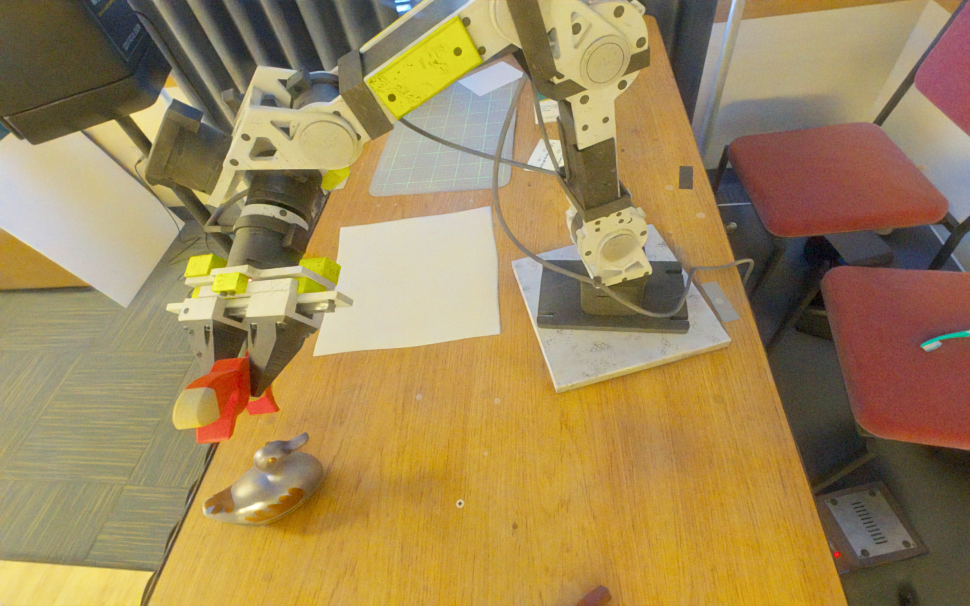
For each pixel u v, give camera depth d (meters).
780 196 1.161
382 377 0.686
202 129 0.385
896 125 1.827
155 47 1.108
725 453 0.550
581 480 0.555
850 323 0.923
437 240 0.850
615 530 0.517
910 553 0.953
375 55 0.377
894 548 0.964
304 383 0.699
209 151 0.383
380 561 0.532
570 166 0.519
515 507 0.547
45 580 1.591
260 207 0.408
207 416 0.301
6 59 0.889
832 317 0.961
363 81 0.355
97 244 2.329
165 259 2.618
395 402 0.657
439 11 0.359
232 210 2.737
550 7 0.337
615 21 0.364
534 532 0.527
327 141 0.375
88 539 1.678
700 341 0.626
